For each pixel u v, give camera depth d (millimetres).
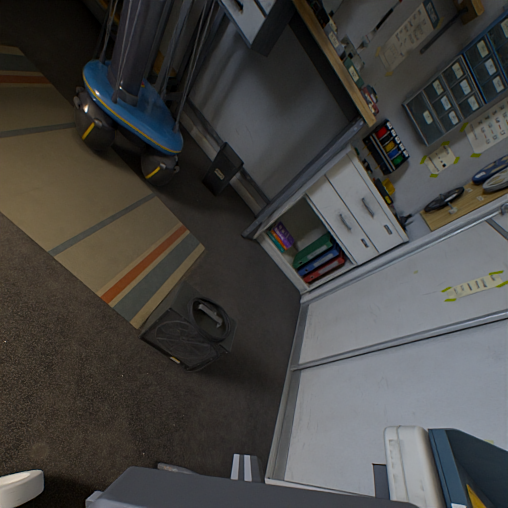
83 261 957
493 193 1244
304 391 1375
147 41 895
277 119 1673
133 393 886
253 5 1082
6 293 759
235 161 1742
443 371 903
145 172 1306
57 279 873
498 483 311
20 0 1316
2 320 726
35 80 1160
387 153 1493
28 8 1331
